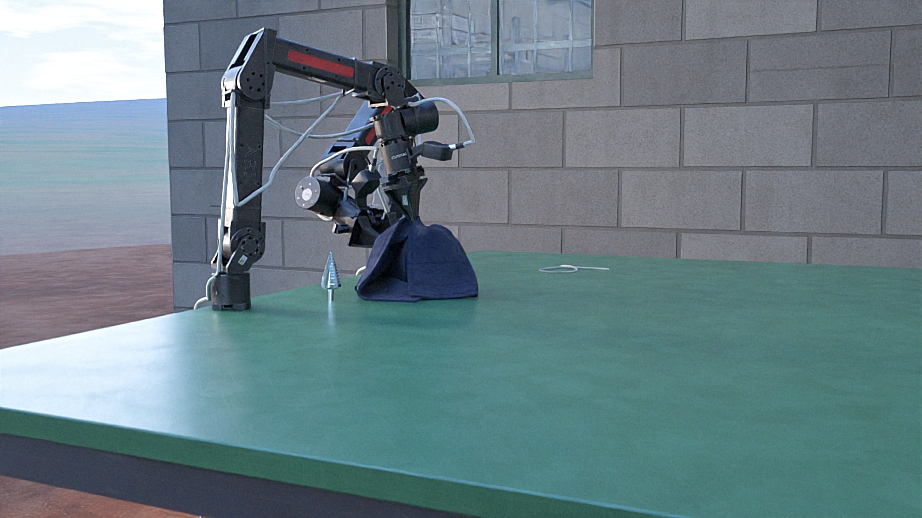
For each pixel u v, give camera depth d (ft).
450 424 2.759
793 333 4.211
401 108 5.450
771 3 9.185
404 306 5.032
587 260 7.372
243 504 2.621
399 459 2.435
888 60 8.767
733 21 9.363
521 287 5.786
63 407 2.971
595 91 10.078
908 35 8.671
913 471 2.337
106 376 3.401
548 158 10.399
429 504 2.316
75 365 3.589
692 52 9.573
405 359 3.674
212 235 12.728
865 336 4.136
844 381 3.290
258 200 4.950
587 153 10.188
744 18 9.312
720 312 4.803
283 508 2.560
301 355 3.757
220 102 12.441
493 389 3.183
